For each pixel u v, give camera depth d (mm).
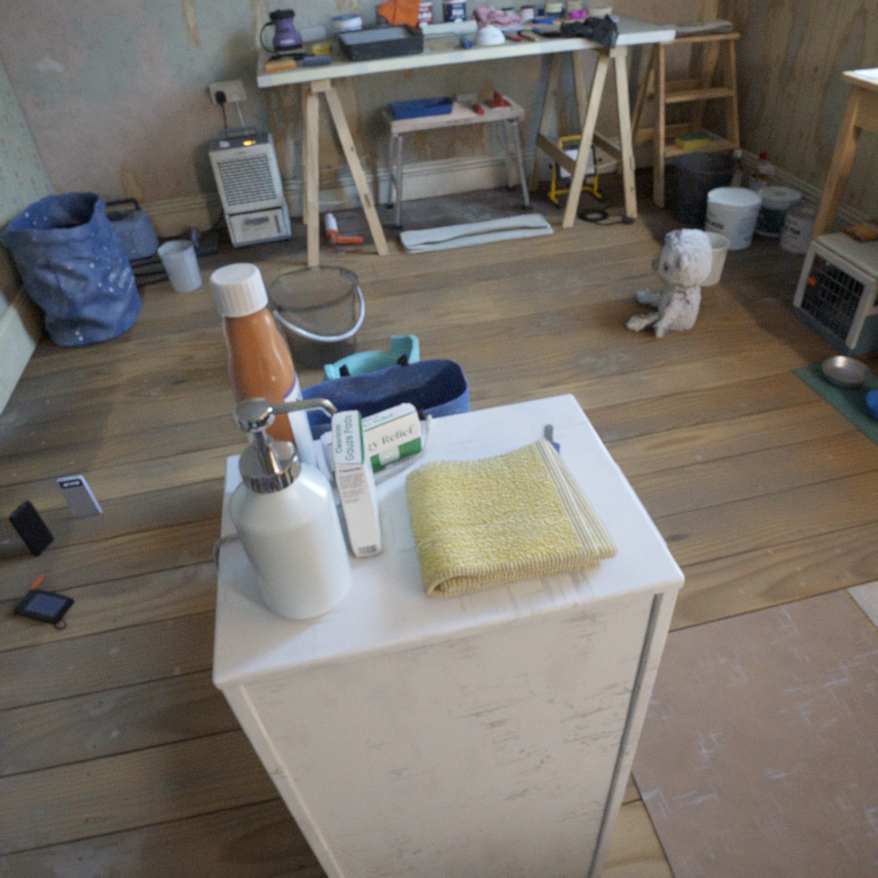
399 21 2791
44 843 1165
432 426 713
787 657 1346
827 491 1696
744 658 1352
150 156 3120
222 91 2973
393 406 1783
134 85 2922
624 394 2073
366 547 570
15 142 2752
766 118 3031
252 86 3027
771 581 1497
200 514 1797
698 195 2921
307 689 540
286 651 512
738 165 2957
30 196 2821
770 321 2342
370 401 1740
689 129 3473
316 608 522
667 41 2936
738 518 1649
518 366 2232
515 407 728
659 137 3103
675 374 2135
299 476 477
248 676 500
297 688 536
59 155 3031
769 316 2368
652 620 579
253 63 2969
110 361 2455
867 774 1154
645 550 563
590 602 531
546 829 852
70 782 1251
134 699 1382
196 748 1291
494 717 633
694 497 1715
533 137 3437
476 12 2801
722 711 1270
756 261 2702
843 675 1304
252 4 2826
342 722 583
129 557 1694
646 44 3254
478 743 660
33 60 2777
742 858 1071
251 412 434
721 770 1185
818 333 2253
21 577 1665
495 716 632
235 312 500
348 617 533
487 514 581
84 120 2965
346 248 3077
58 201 2607
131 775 1256
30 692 1408
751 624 1412
